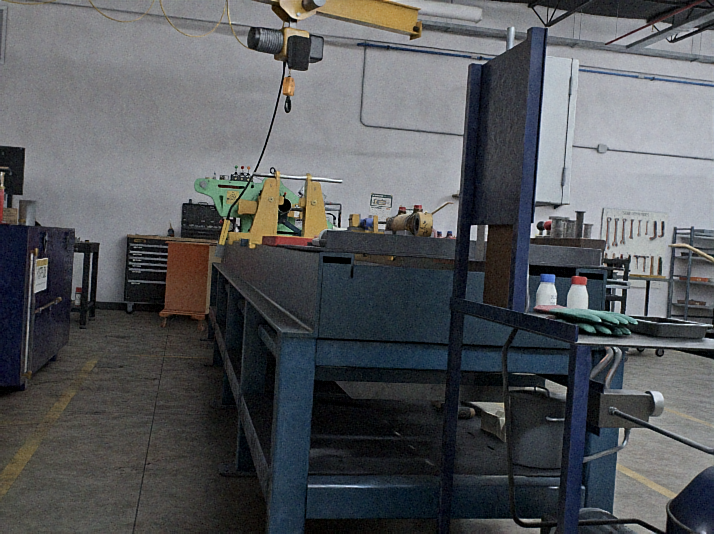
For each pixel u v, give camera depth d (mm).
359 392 2793
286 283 2933
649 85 11894
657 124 11944
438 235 3601
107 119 10402
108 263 10473
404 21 7650
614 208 11859
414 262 4121
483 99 2139
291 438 2280
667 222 12000
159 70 10506
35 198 10266
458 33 11207
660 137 11962
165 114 10542
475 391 2877
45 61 10226
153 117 10514
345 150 11033
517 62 1928
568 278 2418
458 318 2176
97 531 2769
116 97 10413
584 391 1499
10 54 10141
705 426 5346
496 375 2845
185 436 4157
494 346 2403
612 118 11797
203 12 10515
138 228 10531
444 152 11312
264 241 3570
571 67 1832
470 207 2170
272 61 10790
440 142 11295
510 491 1729
